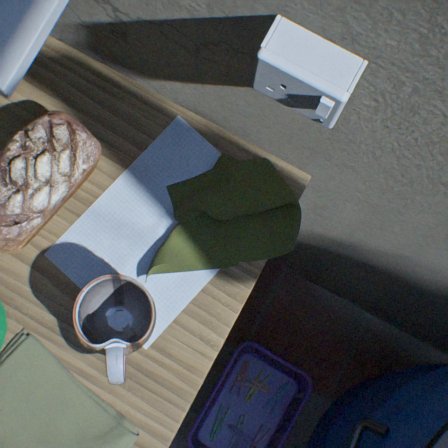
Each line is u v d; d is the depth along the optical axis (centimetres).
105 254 108.5
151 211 109.6
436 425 113.7
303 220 142.0
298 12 73.8
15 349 105.7
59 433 104.2
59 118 102.2
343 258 153.2
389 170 98.7
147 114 111.7
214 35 88.0
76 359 106.3
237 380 184.0
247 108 103.8
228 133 111.7
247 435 183.4
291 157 113.0
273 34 75.8
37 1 57.9
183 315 107.7
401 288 151.9
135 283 98.0
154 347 106.9
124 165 110.5
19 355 105.5
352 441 122.0
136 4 91.1
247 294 108.4
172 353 106.9
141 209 109.6
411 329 183.3
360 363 187.2
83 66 112.4
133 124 111.4
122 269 108.3
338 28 72.8
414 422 116.9
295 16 74.8
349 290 178.2
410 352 188.0
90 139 102.5
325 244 150.1
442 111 77.6
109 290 104.6
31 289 107.5
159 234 109.2
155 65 106.5
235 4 78.7
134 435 103.4
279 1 73.8
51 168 100.3
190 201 107.2
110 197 109.7
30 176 99.9
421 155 89.7
